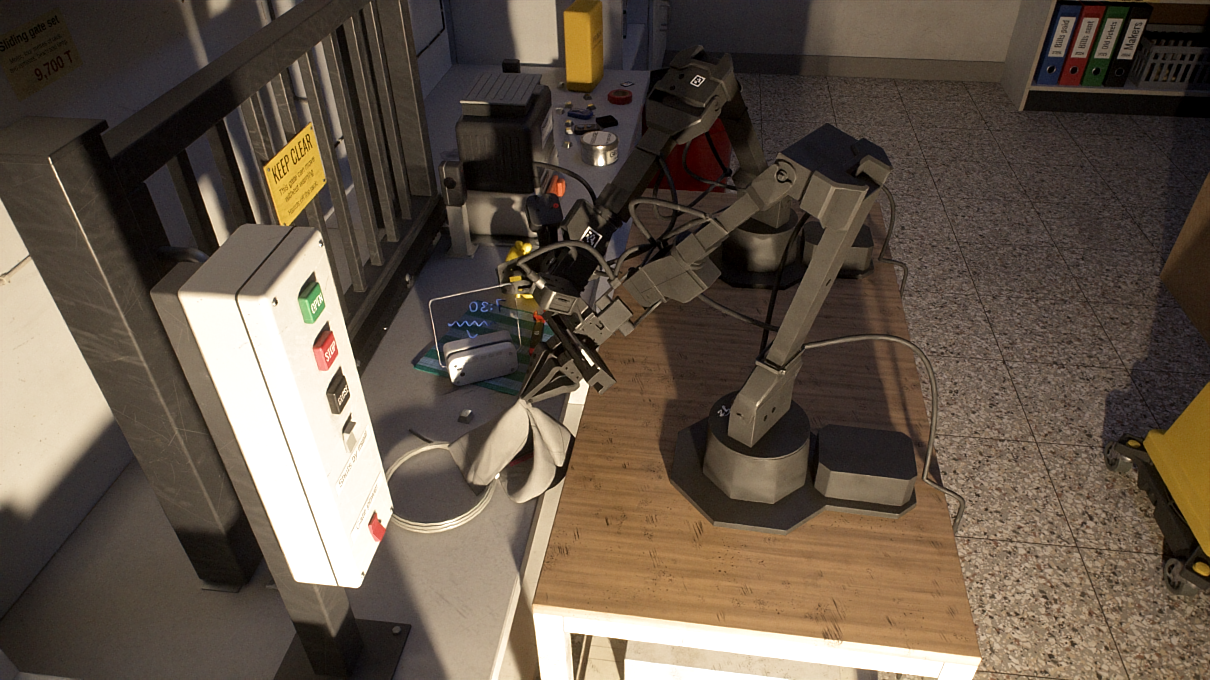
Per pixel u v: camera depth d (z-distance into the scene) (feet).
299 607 2.510
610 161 5.830
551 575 3.033
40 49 2.944
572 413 5.691
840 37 11.944
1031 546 5.419
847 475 3.199
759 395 3.003
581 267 3.569
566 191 5.533
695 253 2.964
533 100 4.845
